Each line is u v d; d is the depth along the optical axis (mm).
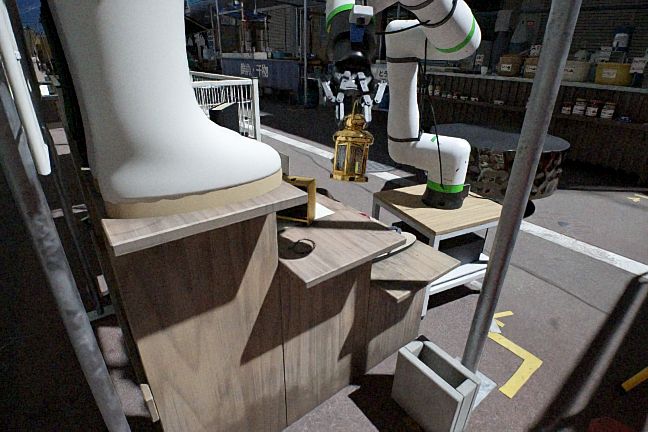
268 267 669
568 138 3033
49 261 355
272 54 6712
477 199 1384
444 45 918
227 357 684
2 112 292
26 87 355
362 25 609
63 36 436
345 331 914
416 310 1132
